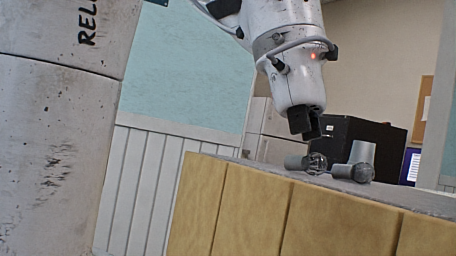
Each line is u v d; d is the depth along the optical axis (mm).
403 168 3843
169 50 1731
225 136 1828
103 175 272
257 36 530
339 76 5256
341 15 5404
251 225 451
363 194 362
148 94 1710
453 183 2331
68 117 240
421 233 283
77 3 237
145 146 1717
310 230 375
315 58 522
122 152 1685
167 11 1720
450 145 2317
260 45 525
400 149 4248
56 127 237
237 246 465
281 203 415
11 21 232
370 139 4105
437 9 4196
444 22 2404
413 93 4293
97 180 263
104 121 259
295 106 510
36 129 233
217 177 527
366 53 4936
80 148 247
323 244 359
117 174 1681
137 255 1724
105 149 266
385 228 309
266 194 438
